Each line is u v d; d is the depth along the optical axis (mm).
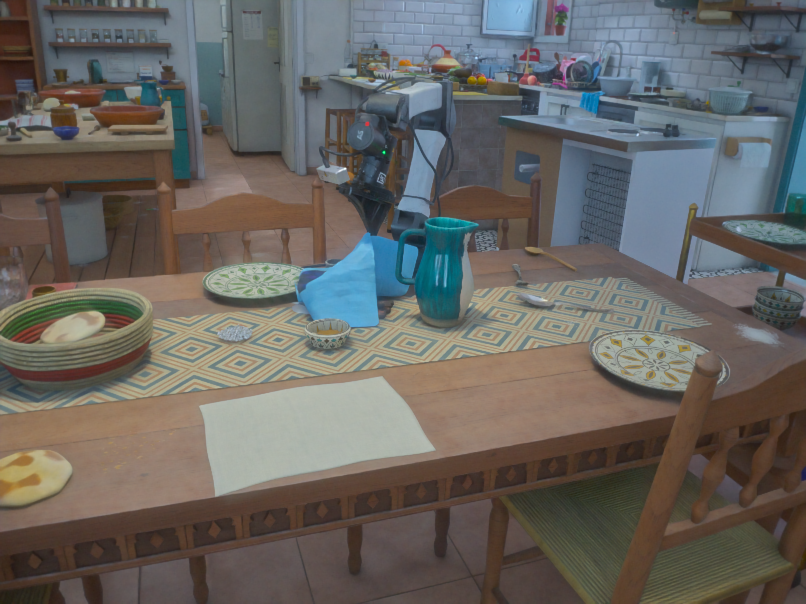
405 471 874
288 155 6712
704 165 3179
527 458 937
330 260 1574
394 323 1295
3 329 1054
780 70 3857
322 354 1158
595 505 1256
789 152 3845
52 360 966
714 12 4170
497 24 6432
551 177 3478
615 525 1204
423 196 1502
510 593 1611
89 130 3035
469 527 1832
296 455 877
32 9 5008
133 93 4140
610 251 1811
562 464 1047
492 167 4596
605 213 3406
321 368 1109
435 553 1723
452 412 994
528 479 1028
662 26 4765
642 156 2963
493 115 4454
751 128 3775
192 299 1383
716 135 3748
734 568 1100
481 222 4727
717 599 1063
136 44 5407
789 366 845
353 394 1034
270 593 1586
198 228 1620
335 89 6271
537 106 5676
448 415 986
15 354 967
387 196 1315
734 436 873
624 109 4505
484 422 971
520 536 1803
